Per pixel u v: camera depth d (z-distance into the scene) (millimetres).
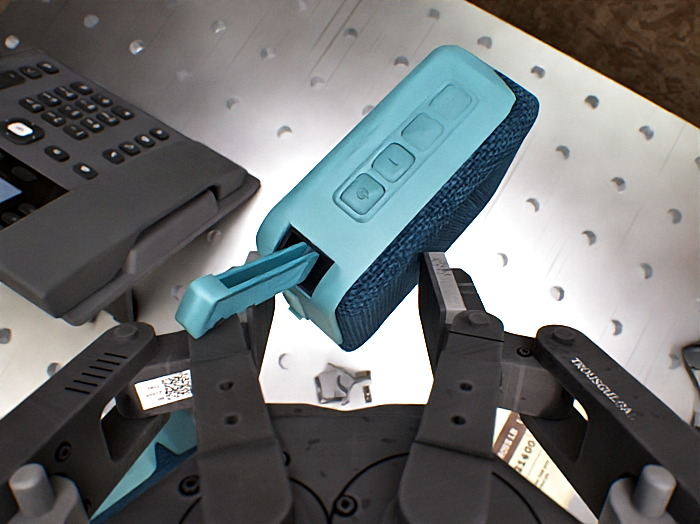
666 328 397
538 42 434
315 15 442
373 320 177
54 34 446
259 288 126
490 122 155
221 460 74
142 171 324
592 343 114
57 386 99
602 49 843
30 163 338
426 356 398
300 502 78
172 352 118
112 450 110
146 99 434
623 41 802
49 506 83
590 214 412
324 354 400
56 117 375
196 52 440
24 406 94
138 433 114
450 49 165
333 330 170
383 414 97
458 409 88
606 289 403
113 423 117
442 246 189
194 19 444
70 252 264
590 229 410
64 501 84
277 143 426
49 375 404
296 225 147
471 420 86
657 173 415
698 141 418
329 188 150
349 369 398
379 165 151
